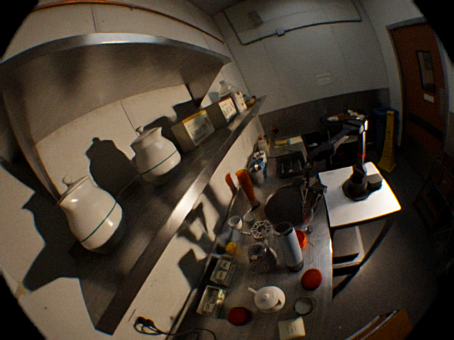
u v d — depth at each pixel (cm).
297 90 186.1
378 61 91.5
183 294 45.2
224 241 76.2
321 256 46.9
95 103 27.7
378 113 125.9
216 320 38.7
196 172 30.7
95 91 22.6
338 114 170.2
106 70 18.8
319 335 17.2
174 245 50.8
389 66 77.5
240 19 145.2
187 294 46.9
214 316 38.6
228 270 56.3
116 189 36.1
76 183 14.5
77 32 15.7
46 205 14.6
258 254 50.4
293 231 45.4
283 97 200.8
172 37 68.2
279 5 111.5
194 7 105.8
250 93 215.3
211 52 46.0
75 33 15.1
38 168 12.7
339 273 79.9
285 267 51.7
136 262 13.5
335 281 75.9
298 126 217.1
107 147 35.2
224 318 39.0
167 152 32.0
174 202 23.3
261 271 51.8
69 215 12.6
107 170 34.4
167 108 61.4
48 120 13.2
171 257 47.6
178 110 68.0
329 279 35.8
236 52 182.2
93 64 13.9
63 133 21.4
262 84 200.7
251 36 159.4
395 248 52.4
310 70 160.3
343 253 79.1
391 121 94.5
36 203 11.6
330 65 141.7
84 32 18.6
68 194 12.4
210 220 74.8
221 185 91.5
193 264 56.2
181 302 42.4
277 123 228.1
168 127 60.7
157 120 55.5
